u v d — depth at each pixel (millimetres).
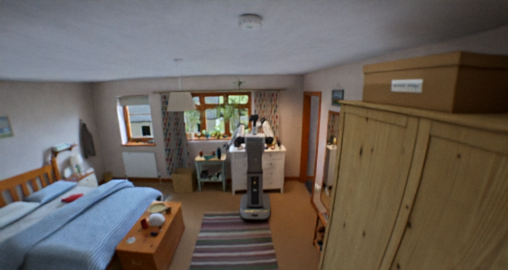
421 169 537
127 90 3661
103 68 1880
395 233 633
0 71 1396
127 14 627
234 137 3186
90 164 3575
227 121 4056
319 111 2879
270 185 3601
